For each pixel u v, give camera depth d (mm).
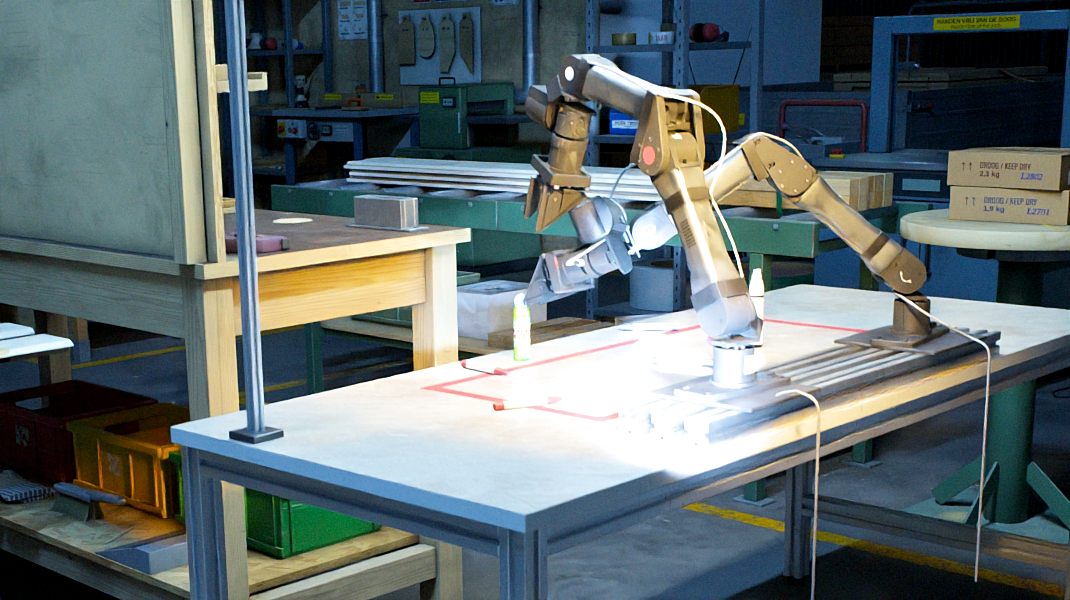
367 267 3195
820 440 2464
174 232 2899
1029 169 3876
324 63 10312
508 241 8953
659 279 6986
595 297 7159
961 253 4037
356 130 9412
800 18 10191
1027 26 5749
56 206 3284
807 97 8599
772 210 4557
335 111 9461
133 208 3072
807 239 4164
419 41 9650
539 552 2010
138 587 3314
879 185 4365
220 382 2965
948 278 5813
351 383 6217
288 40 10054
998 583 3762
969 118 8626
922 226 3948
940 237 3893
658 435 2295
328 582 3246
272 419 2507
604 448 2266
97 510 3680
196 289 2919
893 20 6131
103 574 3413
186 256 2885
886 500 4453
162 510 3636
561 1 8819
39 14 3196
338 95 9957
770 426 2343
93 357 6916
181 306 2971
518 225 4924
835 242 4520
